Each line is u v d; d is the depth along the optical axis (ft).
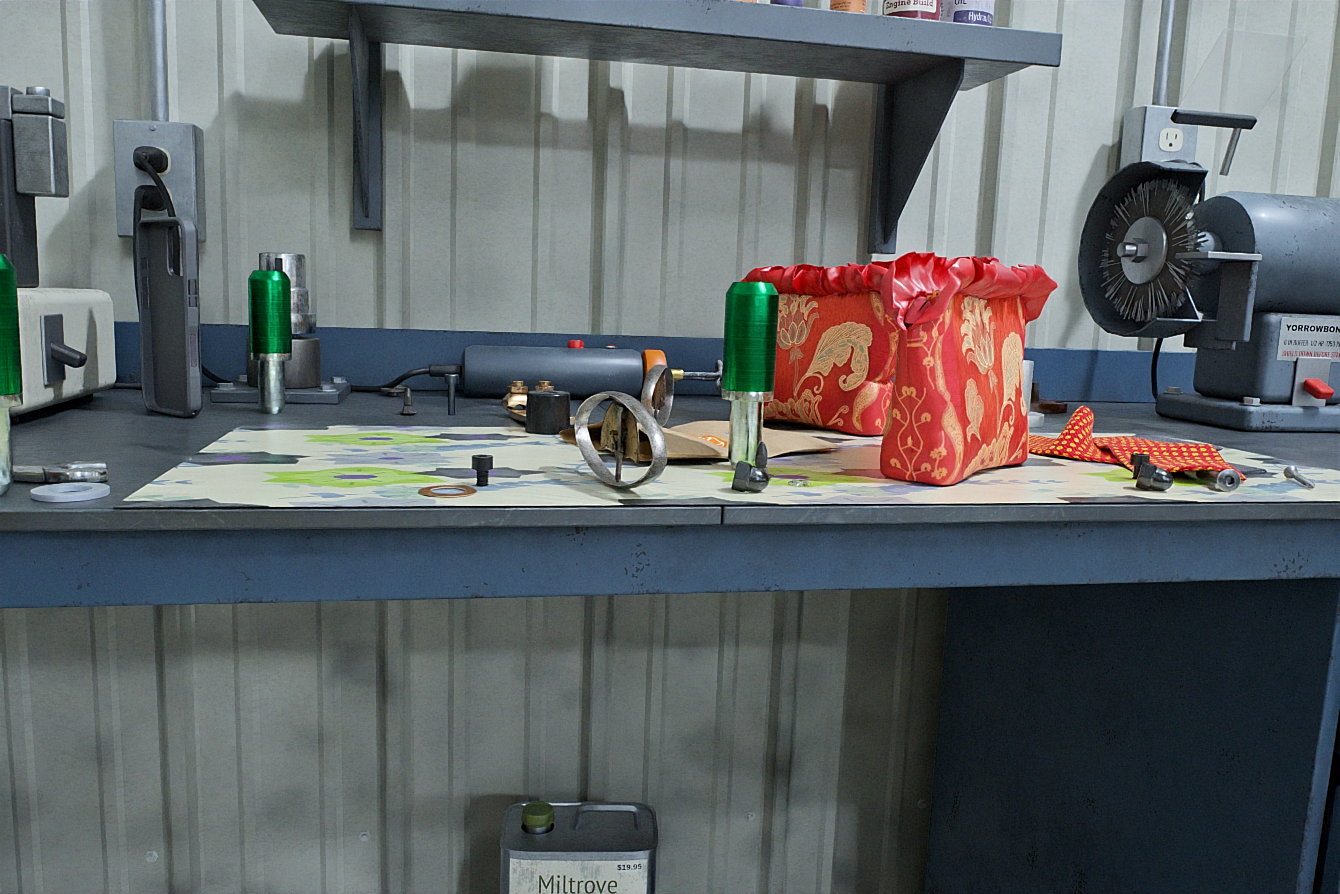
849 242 4.251
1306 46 4.532
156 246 2.900
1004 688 3.808
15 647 3.834
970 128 4.279
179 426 2.683
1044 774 3.544
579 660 4.300
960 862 4.128
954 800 4.183
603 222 3.982
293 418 2.925
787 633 4.402
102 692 3.923
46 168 2.817
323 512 1.775
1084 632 3.325
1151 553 2.237
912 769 4.701
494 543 1.944
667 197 4.064
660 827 4.491
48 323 2.660
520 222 3.975
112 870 4.035
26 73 3.561
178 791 3.990
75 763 3.956
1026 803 3.654
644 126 4.012
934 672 4.645
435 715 4.213
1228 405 3.551
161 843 4.070
